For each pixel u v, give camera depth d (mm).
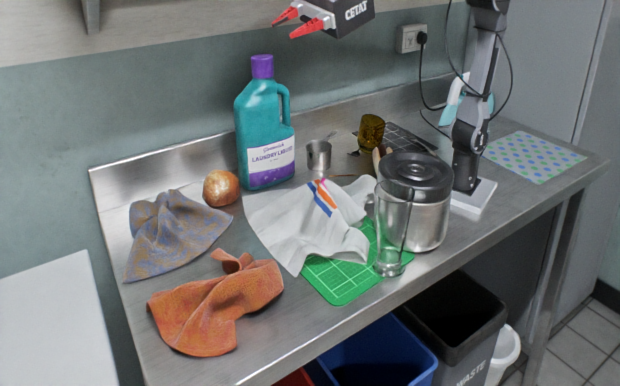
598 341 1906
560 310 1837
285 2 1181
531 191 1127
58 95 933
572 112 1385
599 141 1496
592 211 1680
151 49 1016
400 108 1551
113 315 1175
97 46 947
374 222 963
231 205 1074
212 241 947
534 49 1450
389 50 1461
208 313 743
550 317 1513
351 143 1378
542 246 1577
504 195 1111
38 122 927
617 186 1762
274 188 1143
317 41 1282
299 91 1301
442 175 916
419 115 1581
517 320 1743
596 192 1639
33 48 880
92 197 1044
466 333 1509
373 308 798
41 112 924
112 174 1033
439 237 907
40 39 882
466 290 1475
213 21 1082
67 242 1042
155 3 989
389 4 1398
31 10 858
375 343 1422
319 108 1338
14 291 865
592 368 1789
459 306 1516
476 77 1012
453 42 1641
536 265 1615
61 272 913
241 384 658
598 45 1282
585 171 1219
